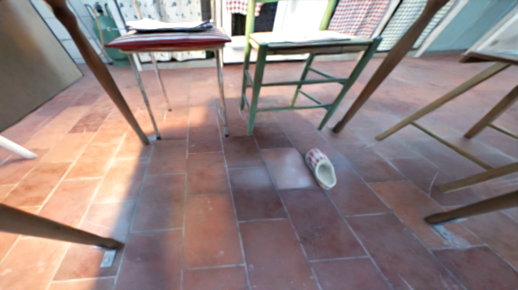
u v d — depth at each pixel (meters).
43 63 0.481
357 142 0.852
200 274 0.463
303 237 0.526
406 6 1.535
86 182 0.713
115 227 0.567
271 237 0.529
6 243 0.539
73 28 0.459
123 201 0.641
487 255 0.476
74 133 0.986
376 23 1.604
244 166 0.754
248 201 0.624
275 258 0.486
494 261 0.465
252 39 0.734
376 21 1.592
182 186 0.683
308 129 0.947
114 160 0.807
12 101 0.393
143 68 1.831
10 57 0.400
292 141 0.874
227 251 0.503
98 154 0.842
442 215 0.507
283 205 0.609
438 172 0.697
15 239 0.547
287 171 0.725
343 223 0.554
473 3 1.532
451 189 0.602
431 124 0.950
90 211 0.613
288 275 0.455
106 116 1.122
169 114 1.117
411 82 1.390
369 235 0.525
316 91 1.314
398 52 0.568
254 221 0.569
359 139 0.869
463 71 1.540
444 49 1.854
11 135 0.989
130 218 0.589
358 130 0.926
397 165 0.732
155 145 0.882
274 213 0.587
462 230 0.527
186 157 0.809
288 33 0.705
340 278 0.448
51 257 0.505
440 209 0.580
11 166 0.798
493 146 0.802
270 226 0.554
